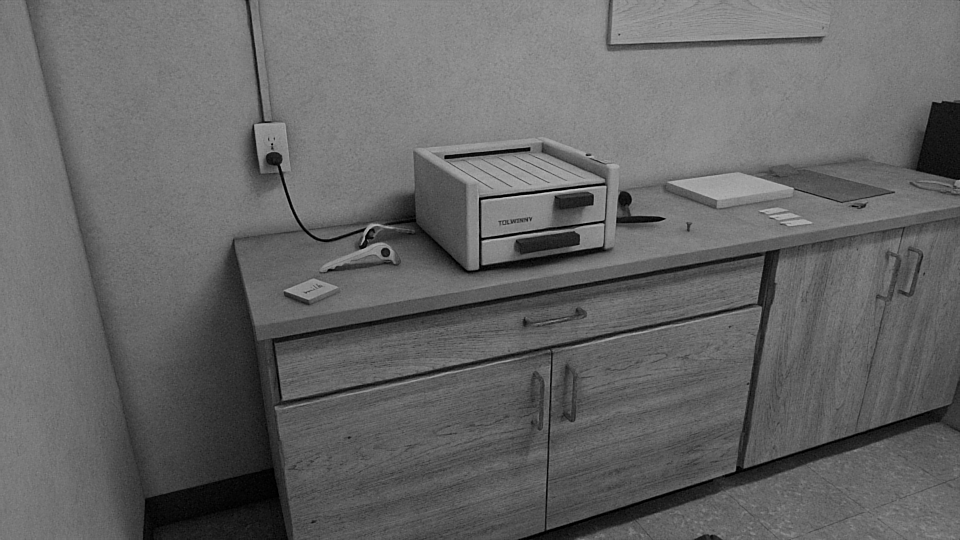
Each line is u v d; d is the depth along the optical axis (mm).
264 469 1921
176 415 1768
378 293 1349
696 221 1757
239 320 1744
